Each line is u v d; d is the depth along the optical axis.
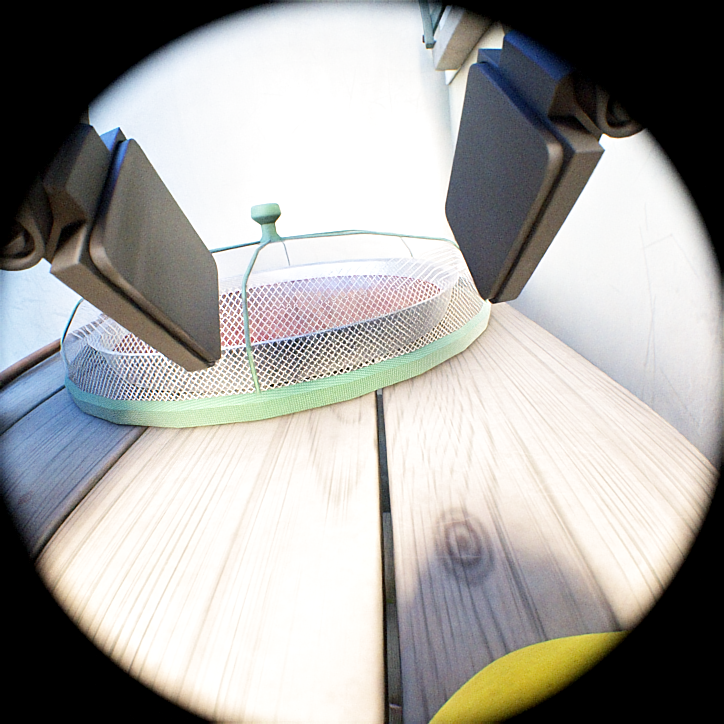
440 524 0.112
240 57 0.496
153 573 0.103
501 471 0.131
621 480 0.116
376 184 0.588
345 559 0.103
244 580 0.099
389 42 0.483
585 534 0.099
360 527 0.114
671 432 0.134
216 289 0.080
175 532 0.119
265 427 0.179
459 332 0.234
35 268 0.666
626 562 0.087
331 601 0.091
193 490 0.139
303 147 0.564
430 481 0.131
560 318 0.279
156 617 0.088
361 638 0.081
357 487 0.132
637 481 0.114
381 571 0.101
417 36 0.476
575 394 0.174
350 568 0.100
